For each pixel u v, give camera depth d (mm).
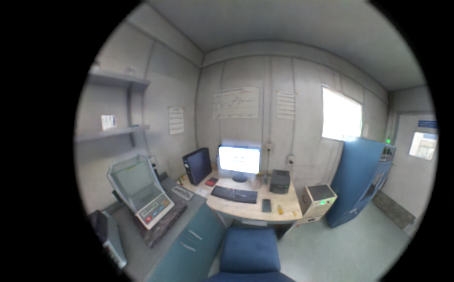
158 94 348
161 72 280
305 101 747
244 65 710
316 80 642
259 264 221
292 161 882
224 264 195
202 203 408
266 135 905
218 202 562
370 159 337
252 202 597
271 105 816
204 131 991
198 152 750
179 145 739
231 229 522
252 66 706
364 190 331
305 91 713
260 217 465
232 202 589
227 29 344
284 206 555
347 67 436
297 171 965
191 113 872
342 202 579
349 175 602
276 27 331
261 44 581
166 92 424
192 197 427
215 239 445
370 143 347
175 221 206
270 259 256
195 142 1031
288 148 909
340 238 356
